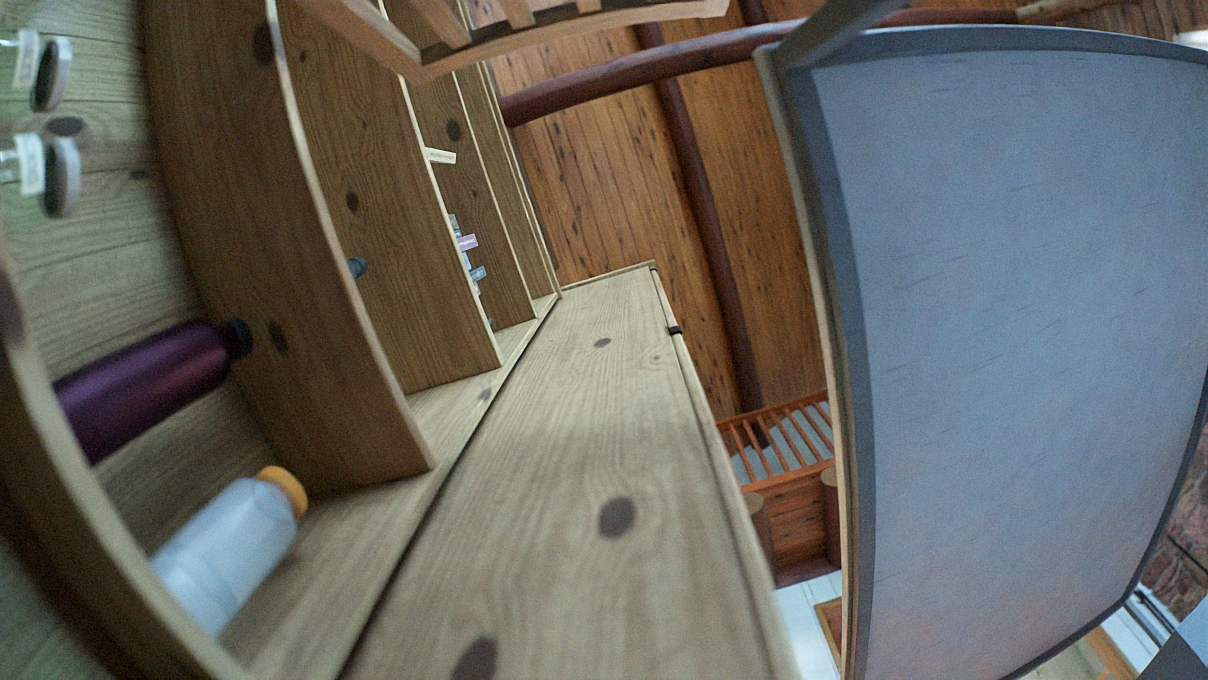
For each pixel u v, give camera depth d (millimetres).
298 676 235
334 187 750
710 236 3788
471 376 870
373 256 795
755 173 4191
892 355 555
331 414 502
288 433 514
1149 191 450
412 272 806
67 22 183
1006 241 499
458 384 845
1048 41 371
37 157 130
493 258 1156
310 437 514
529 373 908
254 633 283
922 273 518
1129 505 695
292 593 337
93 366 212
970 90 436
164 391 276
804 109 432
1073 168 456
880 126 461
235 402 479
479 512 482
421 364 866
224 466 431
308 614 306
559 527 421
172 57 342
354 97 695
